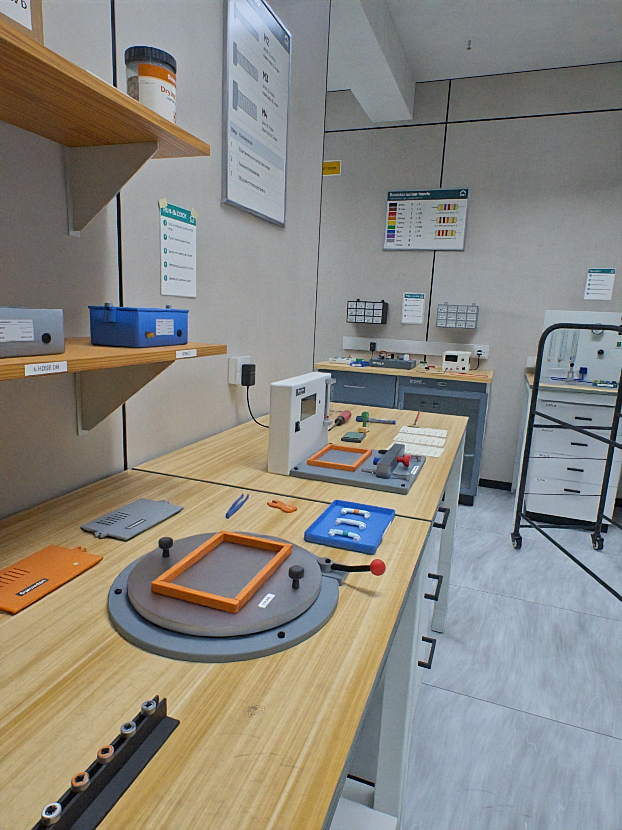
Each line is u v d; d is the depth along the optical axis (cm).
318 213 217.0
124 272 111.5
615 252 345.0
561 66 337.2
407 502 104.8
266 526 90.0
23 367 58.0
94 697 49.5
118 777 40.9
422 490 112.5
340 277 411.4
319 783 41.6
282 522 92.0
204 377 146.7
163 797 39.8
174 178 124.1
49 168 91.1
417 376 347.9
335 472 116.9
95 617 61.9
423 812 135.7
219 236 145.9
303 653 57.2
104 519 87.7
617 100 330.9
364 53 282.8
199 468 120.4
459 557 280.2
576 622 224.8
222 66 138.1
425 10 282.4
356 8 241.7
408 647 95.4
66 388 100.0
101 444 110.7
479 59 332.7
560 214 352.1
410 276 392.8
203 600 60.6
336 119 392.0
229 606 59.4
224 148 141.6
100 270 105.0
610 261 346.8
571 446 315.4
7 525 85.7
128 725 42.9
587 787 145.5
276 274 184.5
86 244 100.8
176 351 84.9
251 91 151.6
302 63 185.5
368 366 372.7
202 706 49.0
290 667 54.8
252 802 39.8
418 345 397.7
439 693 178.5
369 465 123.6
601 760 154.6
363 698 50.9
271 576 68.1
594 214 345.4
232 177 146.9
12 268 86.4
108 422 112.0
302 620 61.5
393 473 114.5
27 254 88.8
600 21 285.8
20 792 39.8
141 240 115.5
